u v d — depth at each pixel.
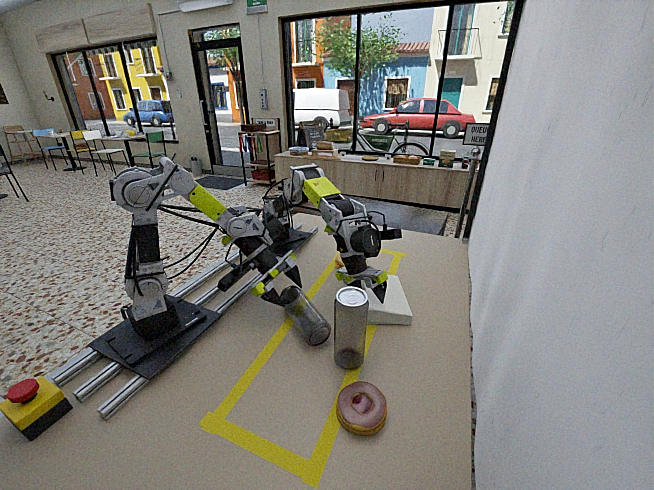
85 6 4.932
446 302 0.775
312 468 0.420
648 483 0.131
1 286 2.135
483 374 0.501
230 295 0.804
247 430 0.471
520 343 0.343
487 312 0.550
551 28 0.457
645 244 0.171
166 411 0.498
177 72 4.770
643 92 0.194
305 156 3.987
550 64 0.435
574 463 0.196
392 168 3.588
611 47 0.252
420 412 0.498
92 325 1.767
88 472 0.409
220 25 4.159
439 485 0.399
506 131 0.727
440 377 0.563
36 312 1.869
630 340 0.168
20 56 6.219
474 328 0.660
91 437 0.454
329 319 0.716
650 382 0.146
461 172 3.295
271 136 4.558
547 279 0.302
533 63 0.550
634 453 0.145
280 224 0.706
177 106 5.071
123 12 4.596
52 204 3.918
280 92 4.224
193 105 4.928
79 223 3.282
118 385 0.543
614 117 0.225
